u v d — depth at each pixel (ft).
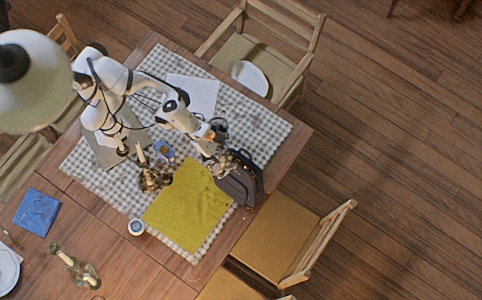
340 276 11.987
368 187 12.507
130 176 10.505
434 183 12.365
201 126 8.523
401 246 12.030
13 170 11.862
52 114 5.308
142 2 14.568
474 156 12.446
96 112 9.501
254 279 12.169
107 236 10.210
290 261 10.711
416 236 12.057
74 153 10.754
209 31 14.108
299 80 11.817
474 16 13.519
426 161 12.538
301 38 13.797
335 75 13.408
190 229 10.088
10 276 10.099
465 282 11.632
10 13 14.900
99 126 9.606
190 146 10.561
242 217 10.062
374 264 11.981
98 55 8.655
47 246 9.478
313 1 14.083
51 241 10.287
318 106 13.213
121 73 8.436
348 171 12.667
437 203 12.222
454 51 13.285
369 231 12.209
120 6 14.599
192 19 14.262
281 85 11.823
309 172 12.757
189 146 10.563
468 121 12.713
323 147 12.899
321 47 13.669
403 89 13.123
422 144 12.669
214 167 9.108
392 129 12.854
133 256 10.052
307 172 12.762
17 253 10.283
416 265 11.869
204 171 10.385
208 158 8.887
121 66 8.494
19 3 14.968
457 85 13.011
